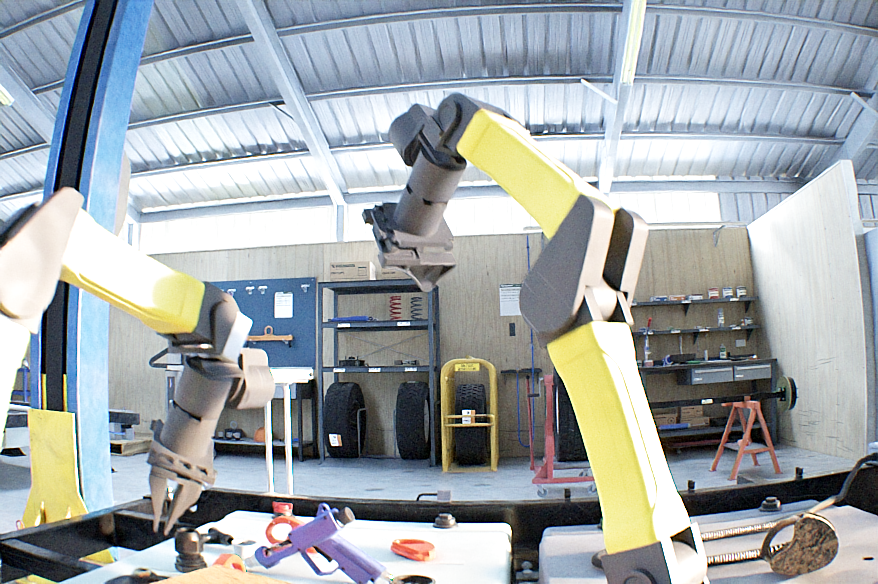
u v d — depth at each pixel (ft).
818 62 15.587
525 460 19.673
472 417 18.050
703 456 17.268
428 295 19.764
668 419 19.011
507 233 21.801
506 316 21.401
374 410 21.459
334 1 15.006
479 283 21.684
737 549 2.633
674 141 20.278
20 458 15.039
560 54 16.719
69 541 3.767
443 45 16.554
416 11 15.022
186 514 4.397
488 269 21.720
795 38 14.850
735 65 16.375
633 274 1.811
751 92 17.484
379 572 2.537
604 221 1.657
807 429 15.647
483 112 2.060
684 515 1.533
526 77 17.535
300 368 9.138
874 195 21.068
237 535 3.352
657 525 1.439
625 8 14.200
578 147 21.073
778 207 17.753
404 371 19.513
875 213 20.961
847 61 15.272
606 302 1.757
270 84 17.969
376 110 19.319
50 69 16.138
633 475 1.525
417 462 18.956
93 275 1.598
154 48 16.001
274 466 18.523
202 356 2.186
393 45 16.665
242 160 21.587
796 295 16.707
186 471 1.976
